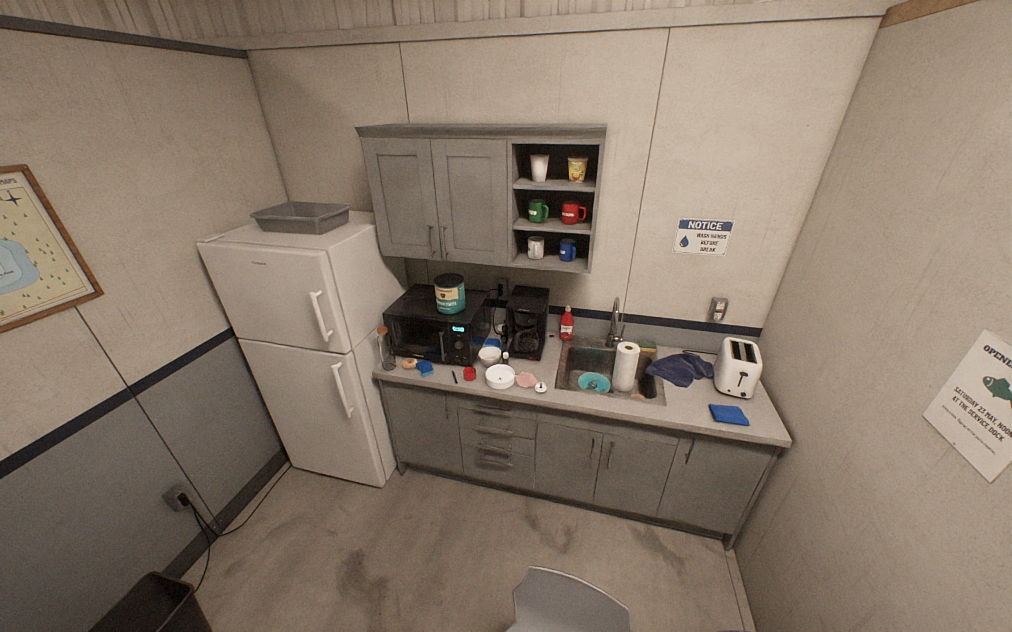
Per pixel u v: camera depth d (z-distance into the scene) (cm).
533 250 182.2
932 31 111.5
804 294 162.9
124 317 157.6
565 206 168.8
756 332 200.2
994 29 93.1
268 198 219.3
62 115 133.2
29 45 124.0
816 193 162.4
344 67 187.7
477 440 210.1
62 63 131.8
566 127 143.9
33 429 134.8
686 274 194.7
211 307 193.4
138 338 163.3
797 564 146.8
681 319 207.2
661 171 174.8
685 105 160.5
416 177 172.0
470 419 203.3
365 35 177.3
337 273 170.3
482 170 163.0
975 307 90.1
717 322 202.9
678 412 170.5
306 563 199.3
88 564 154.8
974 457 86.3
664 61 156.1
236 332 195.7
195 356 188.1
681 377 191.5
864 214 131.5
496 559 200.1
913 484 101.2
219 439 205.8
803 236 168.8
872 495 114.4
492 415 197.5
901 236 114.4
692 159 169.4
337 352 183.9
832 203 150.4
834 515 129.6
